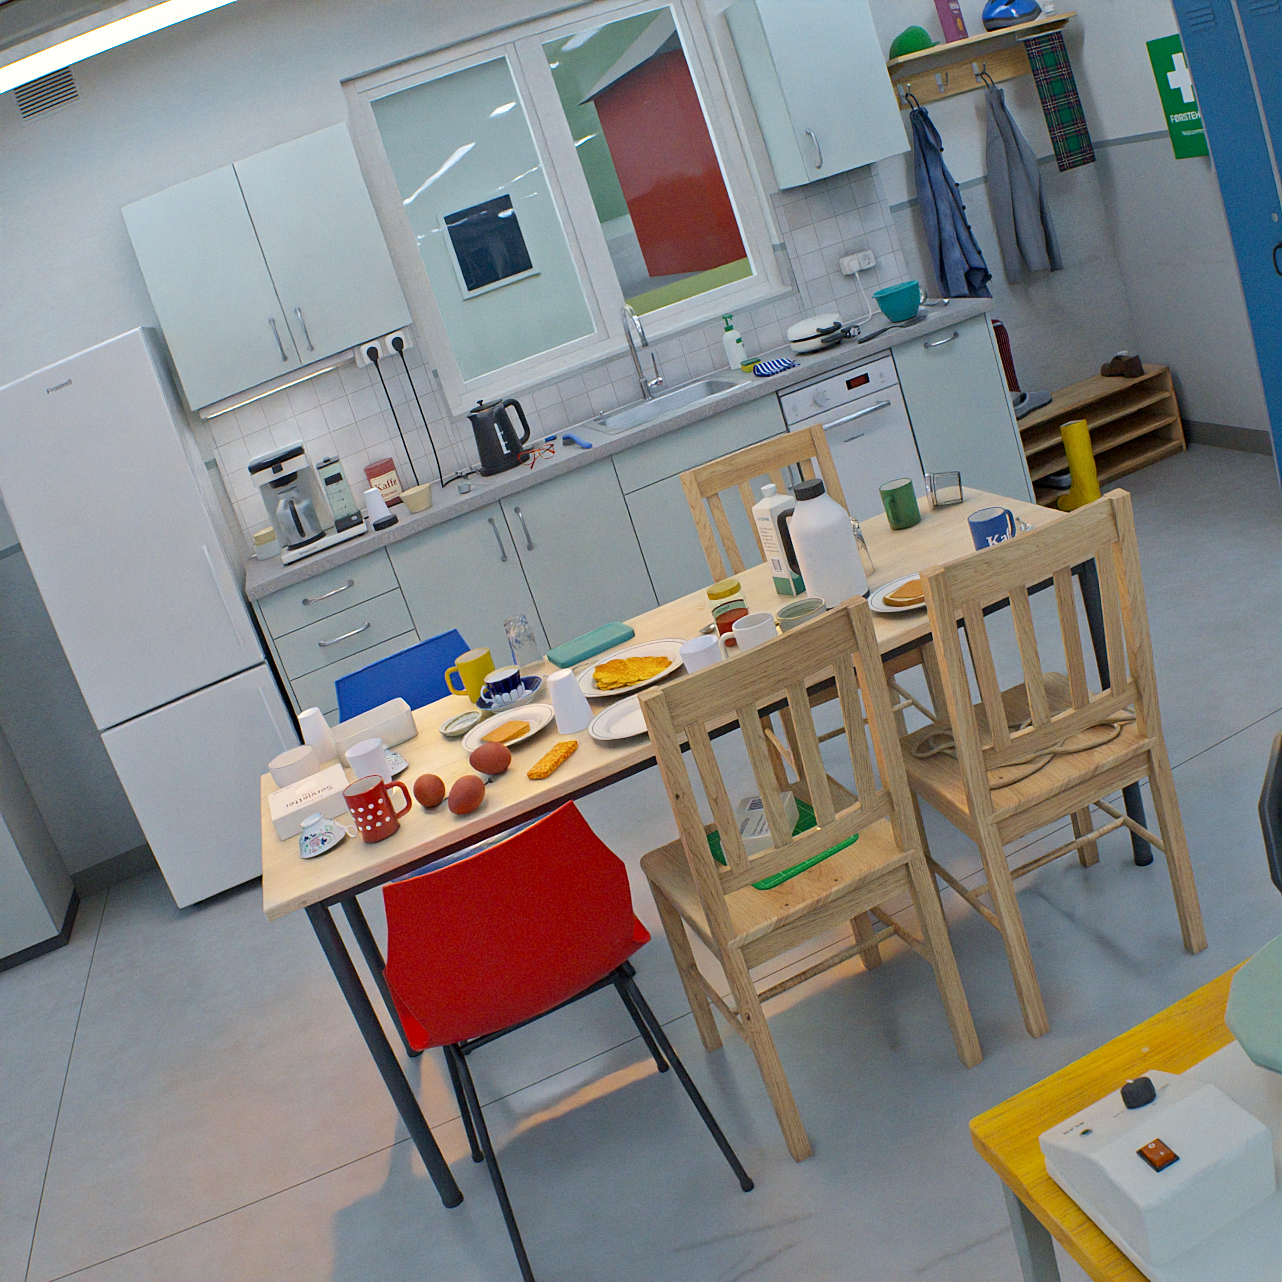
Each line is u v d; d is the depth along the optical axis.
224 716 4.313
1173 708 3.502
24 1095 3.575
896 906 3.106
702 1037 2.820
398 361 4.854
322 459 4.851
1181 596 4.150
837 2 4.686
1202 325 5.190
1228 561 4.272
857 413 4.692
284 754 2.888
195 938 4.244
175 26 4.398
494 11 4.690
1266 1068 1.008
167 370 4.516
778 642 2.174
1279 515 4.480
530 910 2.164
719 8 4.905
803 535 2.716
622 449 4.517
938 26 5.147
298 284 4.398
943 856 3.238
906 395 4.796
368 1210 2.663
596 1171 2.569
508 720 2.785
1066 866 3.004
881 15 5.076
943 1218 2.146
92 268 4.497
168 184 4.511
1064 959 2.690
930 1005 2.712
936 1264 2.055
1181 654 3.778
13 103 4.297
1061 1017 2.523
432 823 2.440
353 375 4.820
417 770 2.723
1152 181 5.124
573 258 5.056
